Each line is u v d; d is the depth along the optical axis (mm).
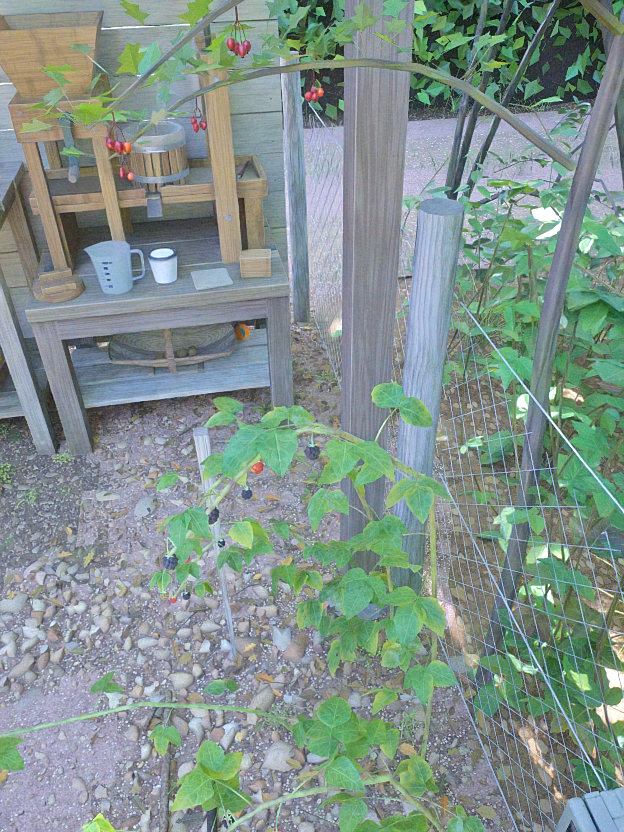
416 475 828
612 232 2222
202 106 2334
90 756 1601
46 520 2214
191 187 2200
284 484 2332
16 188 2290
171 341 2408
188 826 1492
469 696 1684
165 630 1890
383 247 1269
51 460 2451
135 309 2146
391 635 1090
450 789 1538
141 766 1586
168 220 2640
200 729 1644
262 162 2585
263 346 2707
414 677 1087
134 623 1904
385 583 1564
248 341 2740
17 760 1168
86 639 1848
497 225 2655
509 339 2256
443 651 1788
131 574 2036
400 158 1175
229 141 2082
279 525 1408
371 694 1699
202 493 2282
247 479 2345
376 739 950
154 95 2381
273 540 2128
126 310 2143
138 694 1720
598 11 749
